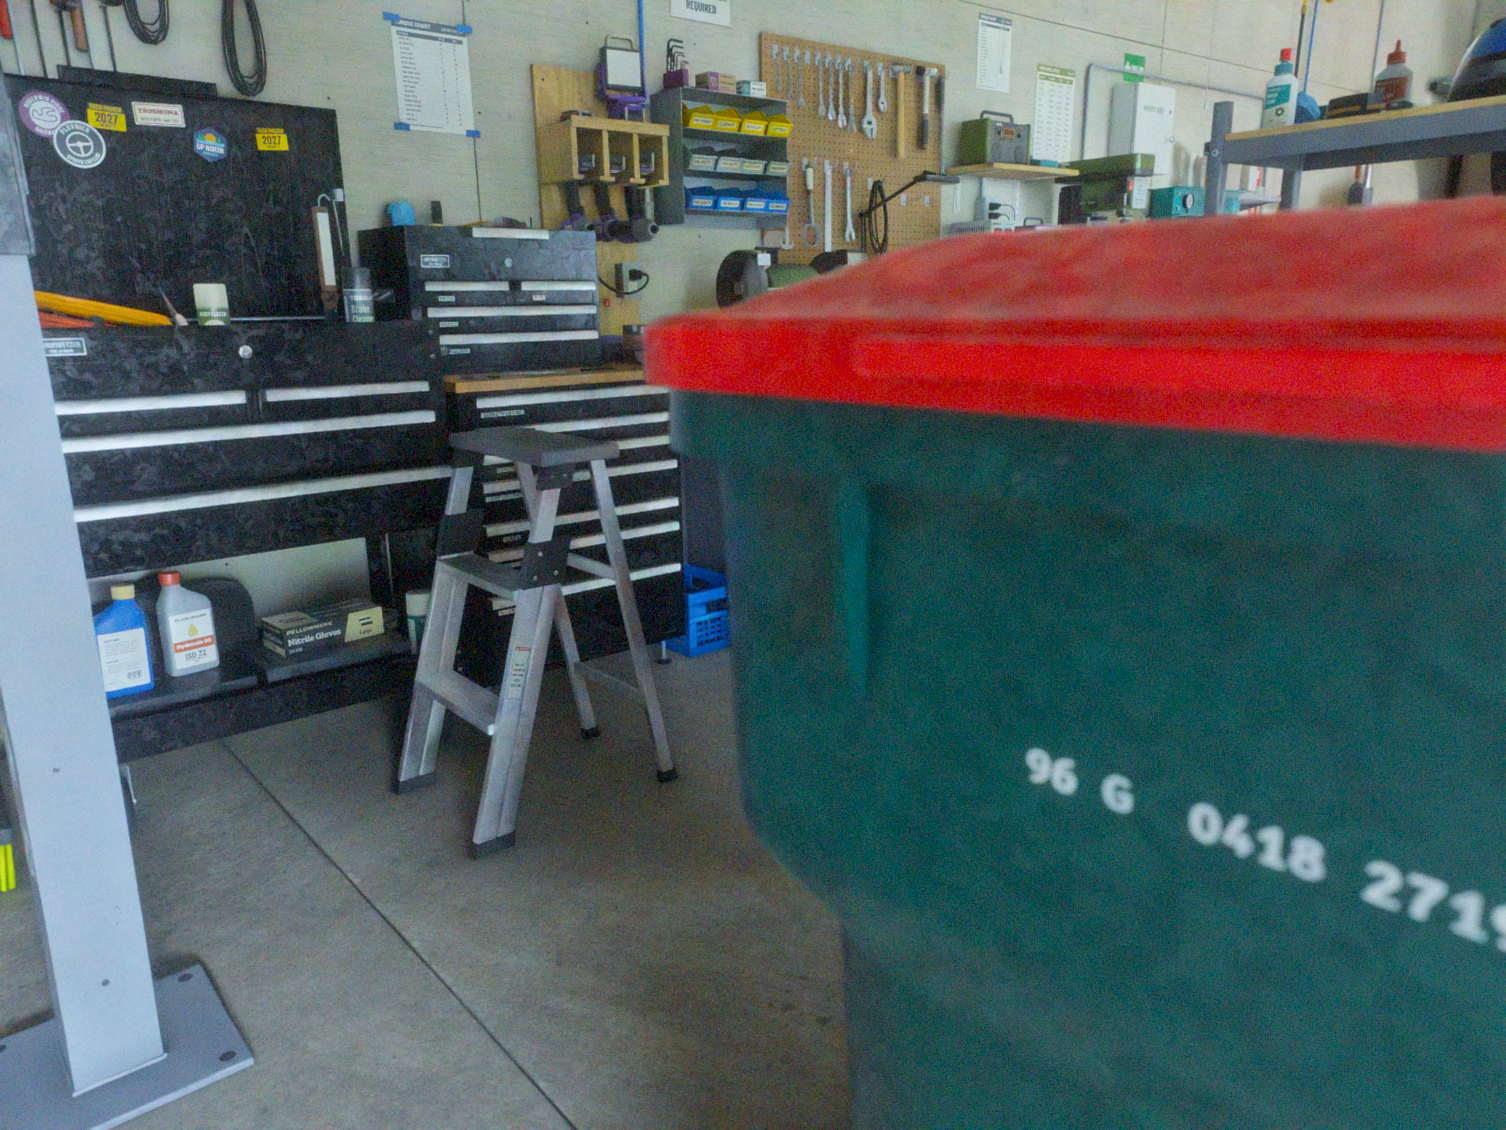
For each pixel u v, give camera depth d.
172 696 2.297
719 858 2.104
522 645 2.098
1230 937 0.433
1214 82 5.572
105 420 2.070
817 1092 1.491
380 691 2.522
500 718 2.098
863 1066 0.685
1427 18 7.014
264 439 2.240
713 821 2.251
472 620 2.760
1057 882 0.488
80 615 1.403
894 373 0.427
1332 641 0.381
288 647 2.496
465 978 1.751
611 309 3.485
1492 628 0.346
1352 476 0.344
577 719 2.806
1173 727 0.431
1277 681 0.398
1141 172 4.485
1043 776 0.480
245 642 2.608
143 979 1.535
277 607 2.991
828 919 1.895
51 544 1.369
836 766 0.578
